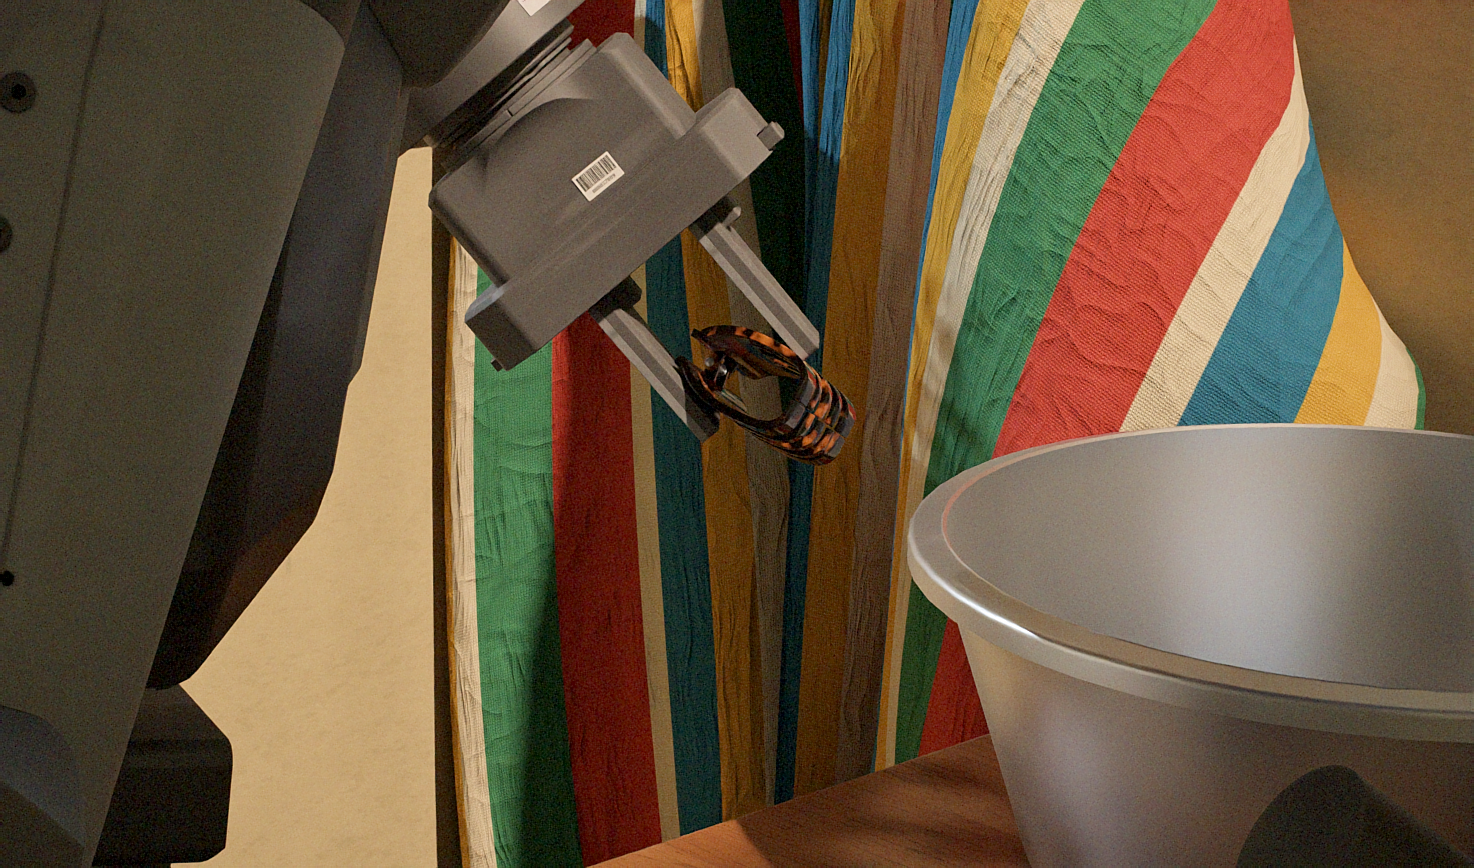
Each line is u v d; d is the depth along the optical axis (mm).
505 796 1835
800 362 1150
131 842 781
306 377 744
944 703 1520
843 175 1648
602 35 1749
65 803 495
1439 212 1538
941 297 1520
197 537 730
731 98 1140
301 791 1776
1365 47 1552
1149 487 1411
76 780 501
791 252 1736
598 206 1136
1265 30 1499
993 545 1344
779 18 1714
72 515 503
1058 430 1470
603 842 1850
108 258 504
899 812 1349
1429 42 1526
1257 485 1426
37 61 499
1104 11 1465
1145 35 1466
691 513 1758
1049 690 1186
